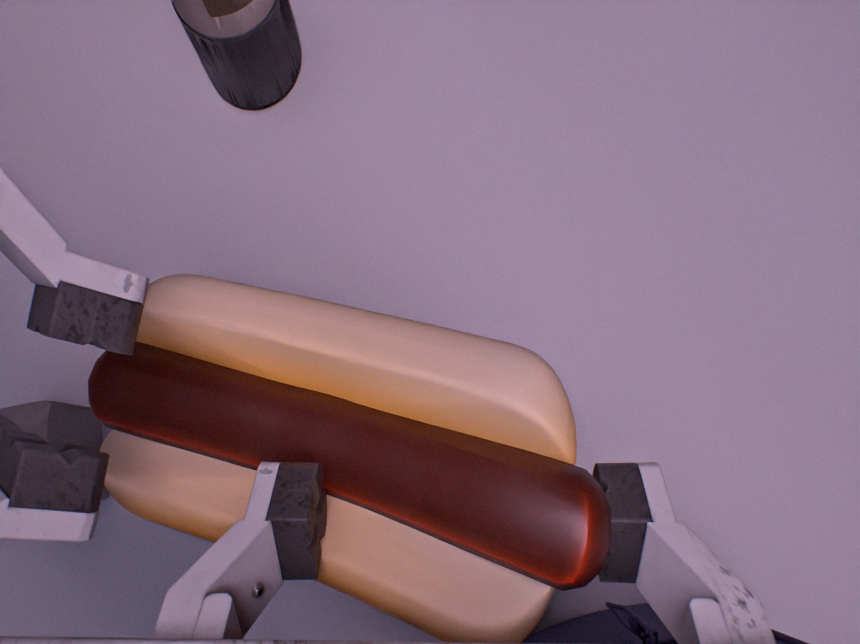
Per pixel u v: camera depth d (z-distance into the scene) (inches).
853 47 17.43
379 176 16.64
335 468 6.75
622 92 17.10
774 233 16.71
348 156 16.69
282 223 16.42
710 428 16.02
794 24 17.48
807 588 15.58
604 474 6.16
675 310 16.38
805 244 16.69
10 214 4.86
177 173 16.52
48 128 16.59
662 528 5.69
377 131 16.80
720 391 16.15
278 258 16.30
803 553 15.69
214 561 5.56
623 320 16.32
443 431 6.42
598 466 6.23
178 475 7.31
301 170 16.61
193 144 16.63
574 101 17.04
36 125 16.59
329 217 16.47
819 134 17.09
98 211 16.34
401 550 6.37
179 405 7.29
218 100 16.80
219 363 7.53
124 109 16.71
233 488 7.21
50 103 16.68
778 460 15.96
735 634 4.94
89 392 7.54
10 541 15.27
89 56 16.87
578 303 16.34
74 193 16.39
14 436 5.40
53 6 17.02
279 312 7.17
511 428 5.95
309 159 16.66
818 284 16.56
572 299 16.35
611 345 16.23
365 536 6.59
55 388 15.75
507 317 16.25
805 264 16.62
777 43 17.39
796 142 17.04
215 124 16.71
